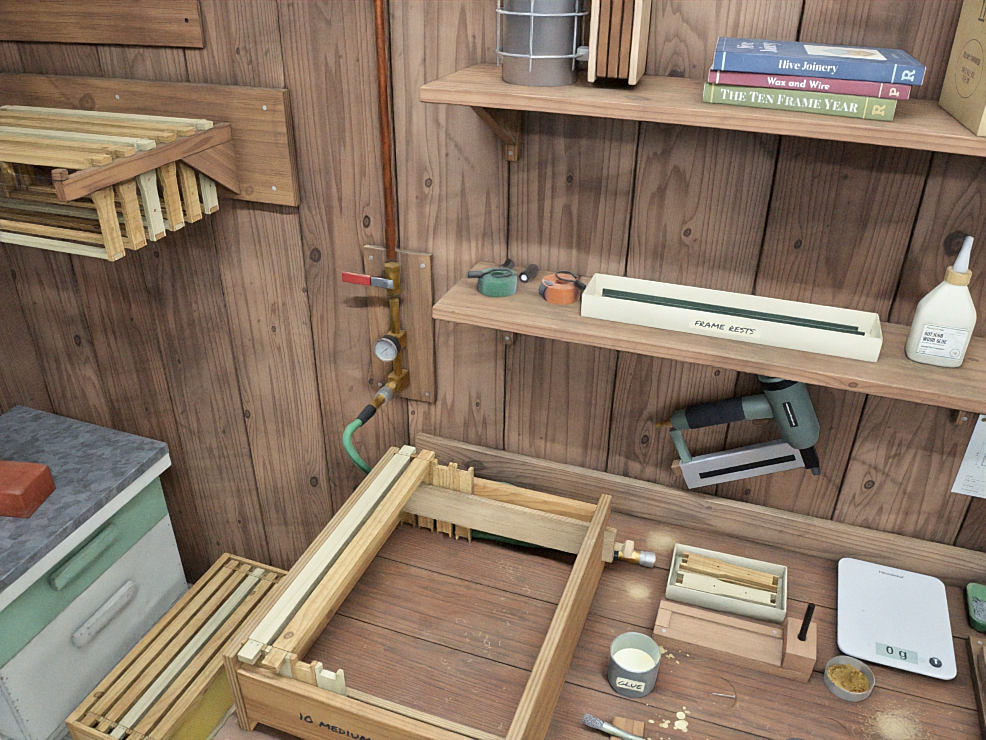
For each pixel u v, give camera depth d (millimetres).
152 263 1602
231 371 1669
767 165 1112
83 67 1431
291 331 1559
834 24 1000
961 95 883
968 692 1103
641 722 1052
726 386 1296
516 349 1401
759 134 1096
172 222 1297
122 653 1776
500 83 1026
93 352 1795
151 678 1538
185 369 1715
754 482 1363
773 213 1141
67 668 1615
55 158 1130
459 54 1187
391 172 1320
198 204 1347
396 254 1378
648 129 1145
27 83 1466
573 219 1250
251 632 1004
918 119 888
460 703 1090
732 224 1169
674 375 1319
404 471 1314
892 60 875
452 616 1229
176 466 1885
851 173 1078
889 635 1175
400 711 951
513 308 1177
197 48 1332
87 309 1734
